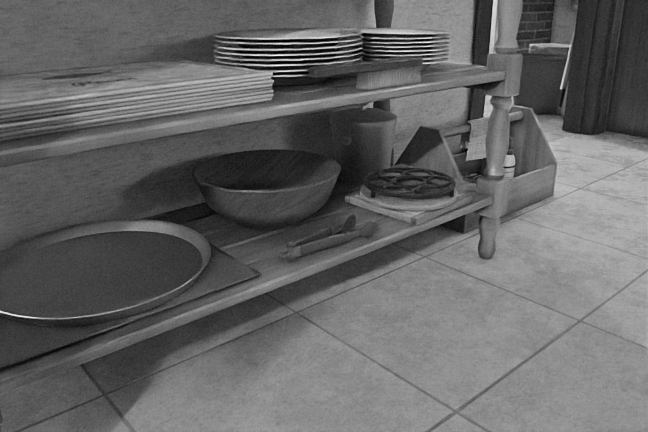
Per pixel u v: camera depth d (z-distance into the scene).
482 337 0.962
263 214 0.945
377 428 0.762
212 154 1.191
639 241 1.322
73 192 1.023
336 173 0.999
